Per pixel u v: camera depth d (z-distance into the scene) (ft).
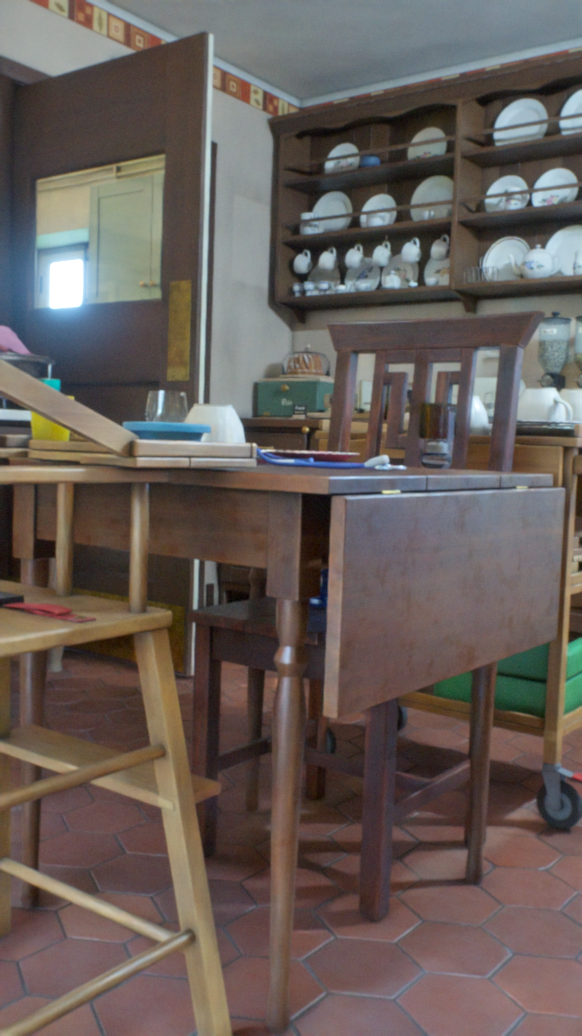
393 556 4.116
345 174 14.858
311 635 5.449
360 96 15.527
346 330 7.038
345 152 15.660
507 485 5.166
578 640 7.449
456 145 13.721
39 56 12.018
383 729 5.241
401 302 15.172
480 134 13.517
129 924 4.336
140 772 4.323
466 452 6.477
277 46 14.036
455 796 7.299
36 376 10.573
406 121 15.002
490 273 14.172
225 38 13.822
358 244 15.129
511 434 6.276
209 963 4.078
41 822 6.532
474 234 14.231
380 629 4.074
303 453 5.858
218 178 14.768
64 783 3.565
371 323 6.940
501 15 12.783
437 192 14.700
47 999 4.487
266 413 15.555
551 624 5.594
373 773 5.289
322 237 15.202
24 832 5.279
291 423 14.305
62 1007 3.499
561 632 6.650
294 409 14.465
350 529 3.836
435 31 13.344
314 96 16.000
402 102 14.145
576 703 7.223
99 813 6.724
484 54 14.061
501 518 4.950
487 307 14.363
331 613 3.856
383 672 4.119
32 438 4.854
